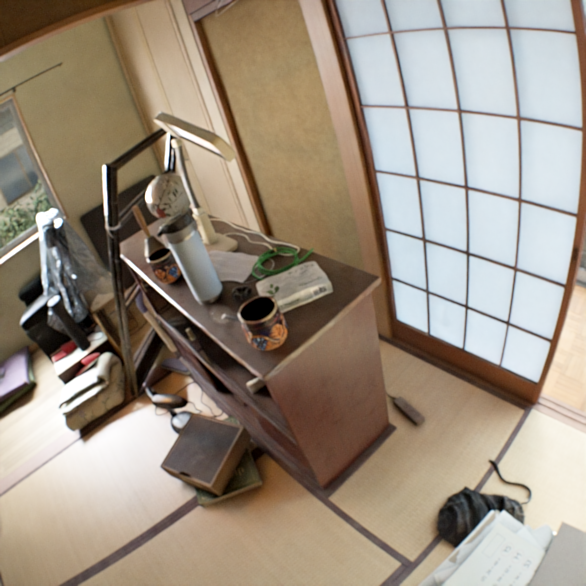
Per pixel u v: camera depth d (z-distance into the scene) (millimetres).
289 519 1332
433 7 863
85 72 2467
